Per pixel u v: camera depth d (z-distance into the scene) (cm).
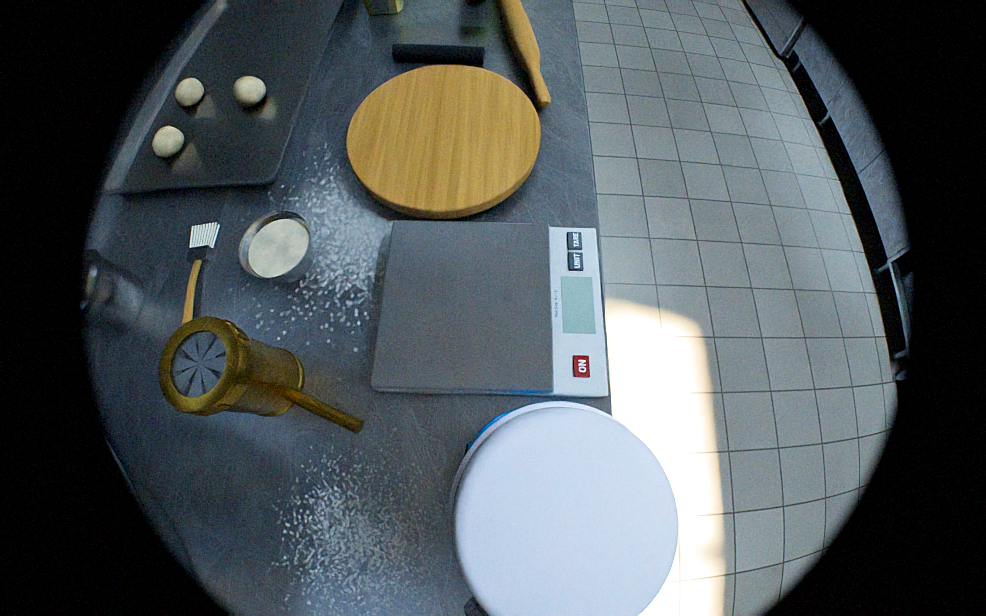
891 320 130.0
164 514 30.1
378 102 46.5
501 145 44.0
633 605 13.4
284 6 61.2
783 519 105.7
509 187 42.1
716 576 100.4
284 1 61.9
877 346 126.1
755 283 134.7
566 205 45.9
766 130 162.9
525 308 36.9
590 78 170.9
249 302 41.0
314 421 36.7
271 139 49.1
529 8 60.3
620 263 136.8
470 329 36.1
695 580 100.3
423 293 37.4
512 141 44.3
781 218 145.4
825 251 140.4
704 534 105.1
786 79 178.2
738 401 119.5
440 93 47.0
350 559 32.3
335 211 45.3
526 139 44.4
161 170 47.6
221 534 32.4
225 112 51.2
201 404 25.8
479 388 34.2
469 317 36.5
